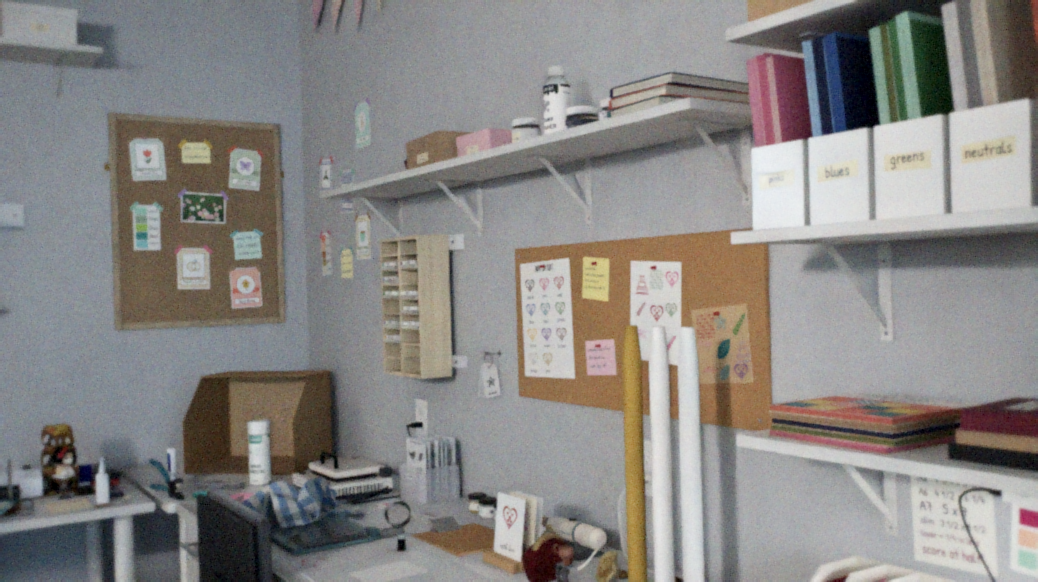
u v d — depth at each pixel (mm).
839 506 1572
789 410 1368
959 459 1179
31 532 3052
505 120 2386
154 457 3257
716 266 1774
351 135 3177
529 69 2291
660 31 1902
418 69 2766
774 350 1679
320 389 3206
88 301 3149
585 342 2114
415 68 2782
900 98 1209
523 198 2328
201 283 3336
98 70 3172
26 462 3046
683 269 1848
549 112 1993
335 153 3294
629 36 1981
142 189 3234
